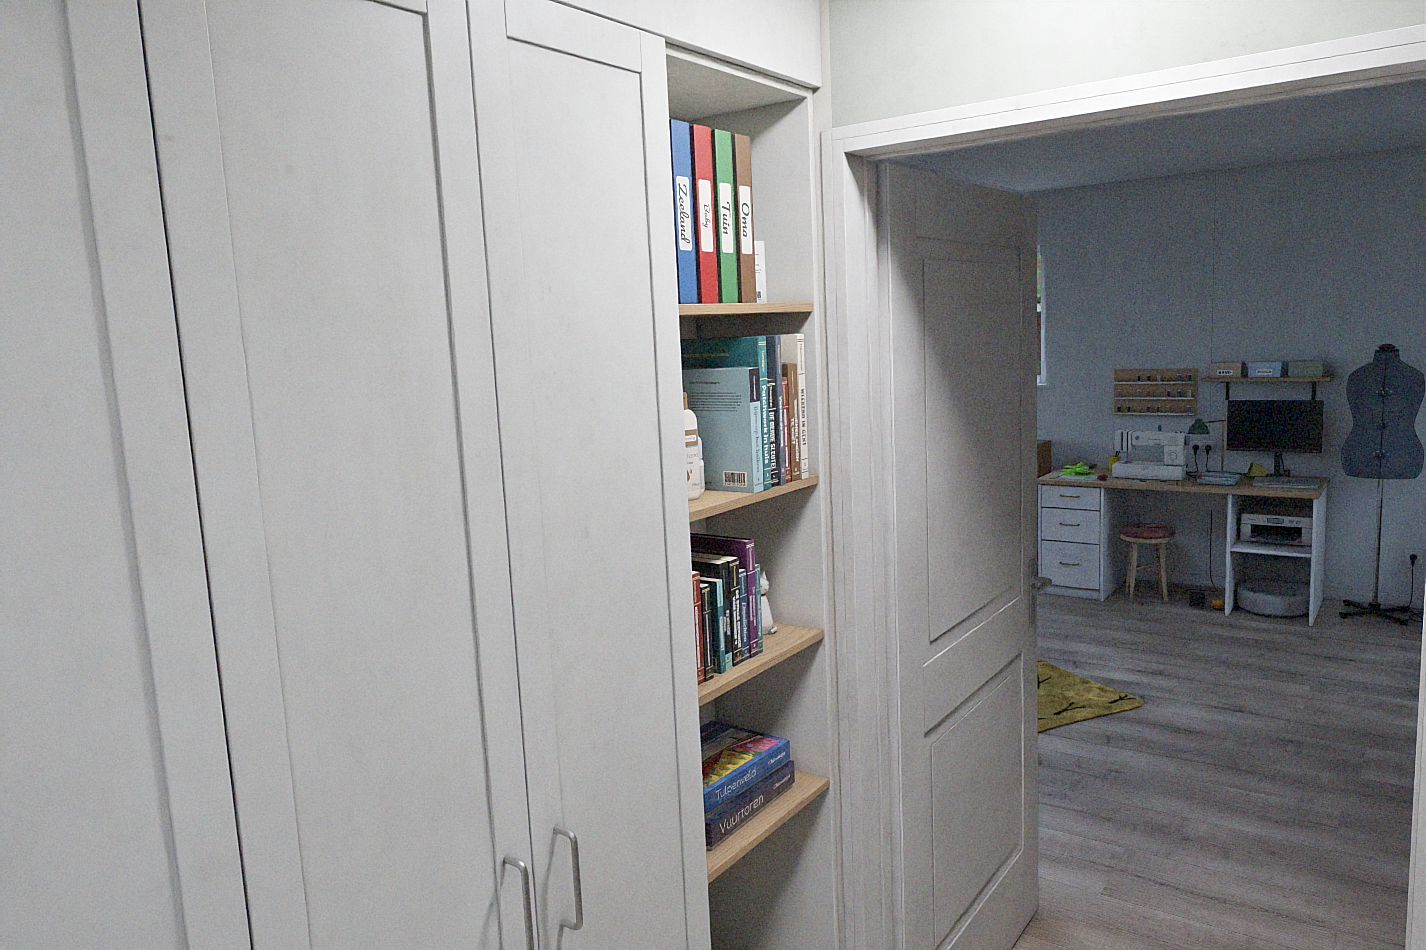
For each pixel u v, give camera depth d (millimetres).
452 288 1208
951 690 2400
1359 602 5948
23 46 839
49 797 880
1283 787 3736
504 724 1308
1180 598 6202
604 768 1480
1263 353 6075
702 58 1623
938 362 2256
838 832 2116
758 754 1971
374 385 1131
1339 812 3536
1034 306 2765
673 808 1622
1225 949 2817
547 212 1336
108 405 905
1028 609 2839
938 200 2212
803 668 2085
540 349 1337
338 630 1107
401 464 1165
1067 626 5759
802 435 1937
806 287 1954
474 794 1278
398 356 1155
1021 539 2775
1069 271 6672
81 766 900
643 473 1523
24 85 841
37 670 868
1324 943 2822
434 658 1217
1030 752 2911
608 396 1451
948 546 2351
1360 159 5657
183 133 943
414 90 1157
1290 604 5692
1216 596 6208
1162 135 4755
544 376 1345
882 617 2109
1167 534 6043
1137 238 6398
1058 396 6830
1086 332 6663
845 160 1892
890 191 2020
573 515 1403
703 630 1759
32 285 852
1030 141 4746
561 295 1364
